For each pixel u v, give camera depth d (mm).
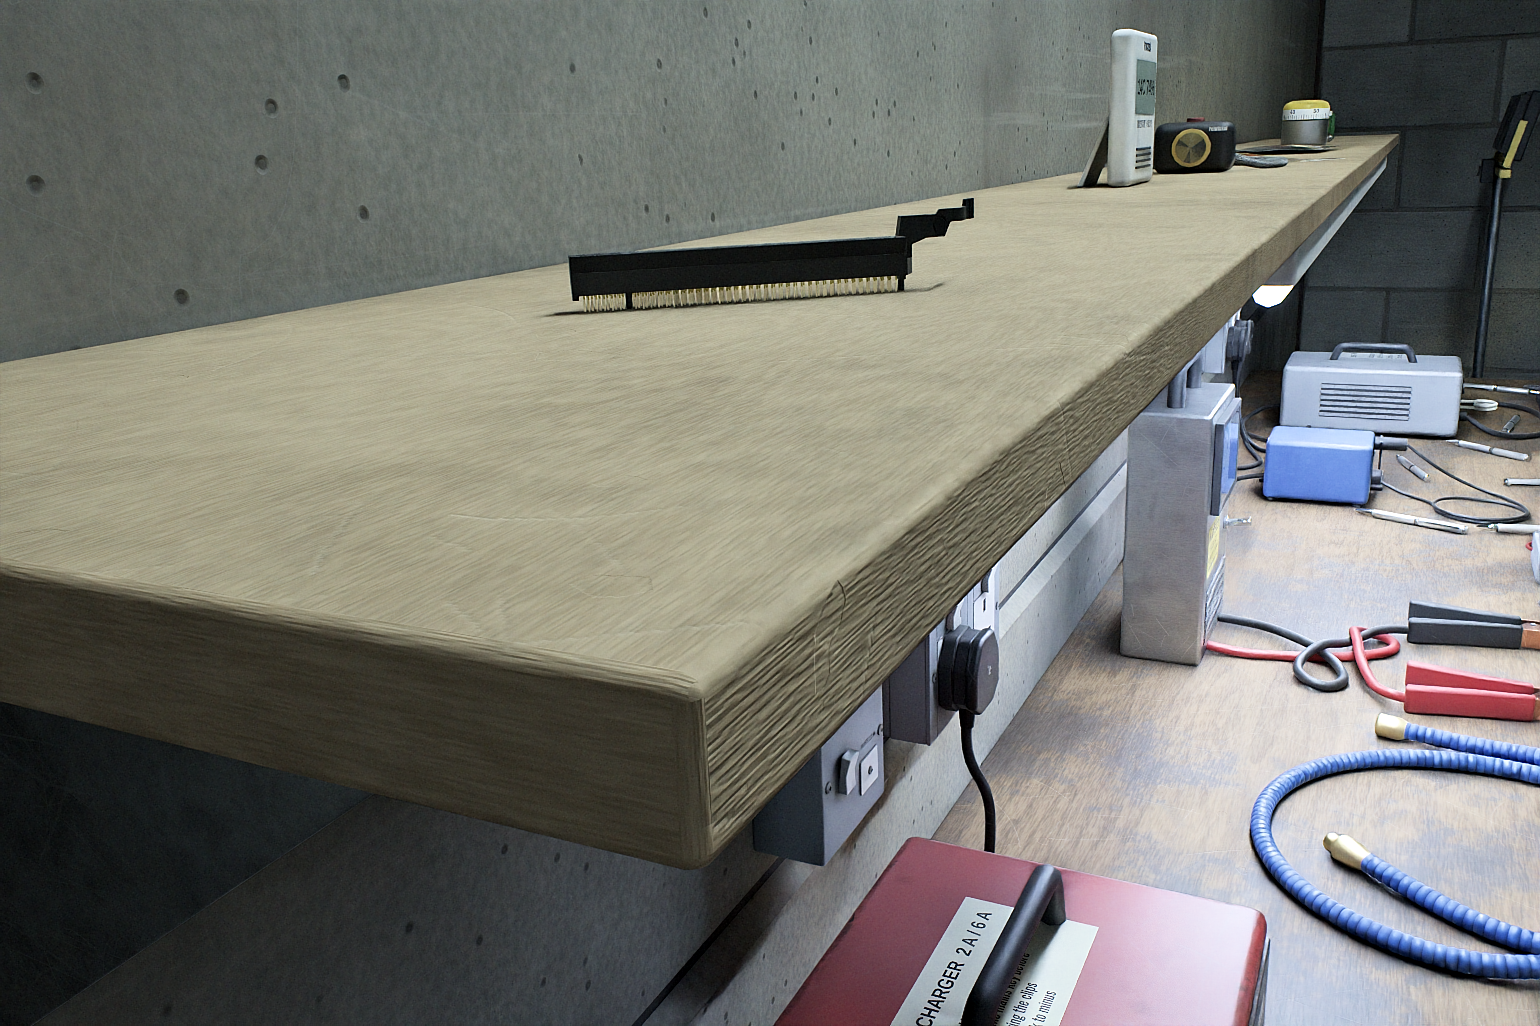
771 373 231
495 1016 484
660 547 134
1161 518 1190
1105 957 533
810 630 120
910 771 900
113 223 314
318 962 398
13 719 233
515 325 309
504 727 110
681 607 116
